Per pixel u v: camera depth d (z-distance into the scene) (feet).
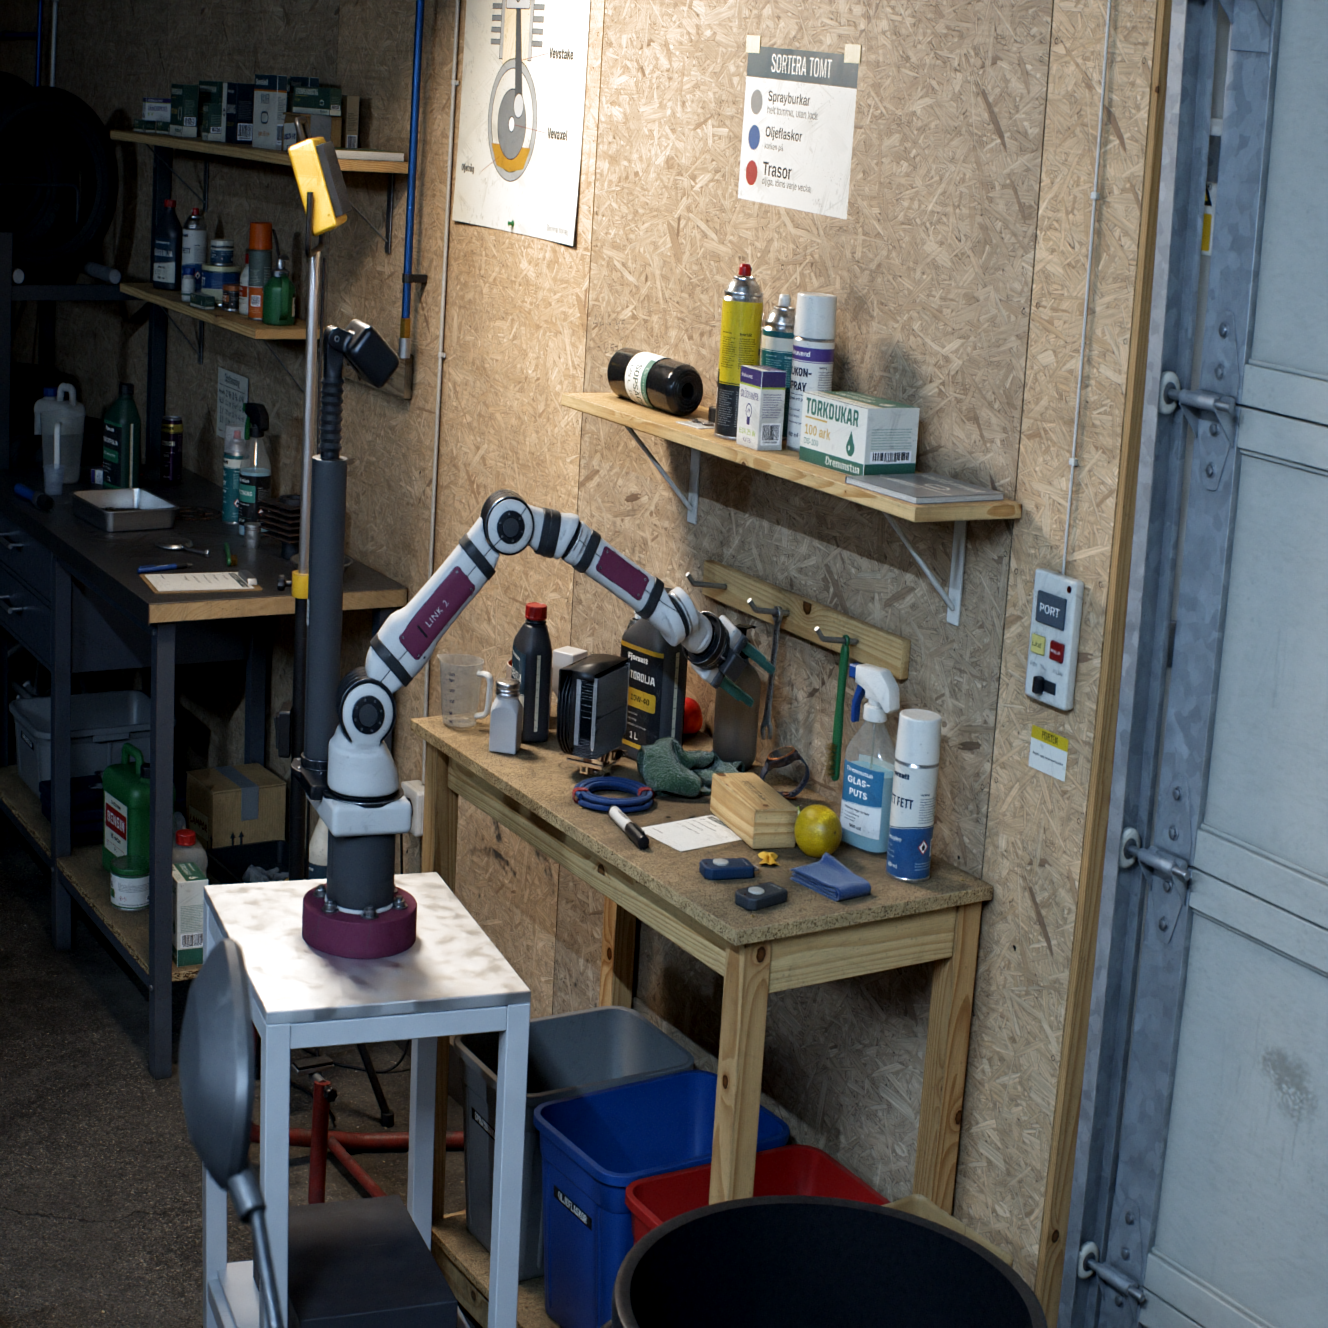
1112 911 9.044
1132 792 9.069
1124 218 9.001
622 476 12.579
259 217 17.153
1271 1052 8.586
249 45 17.198
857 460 9.896
